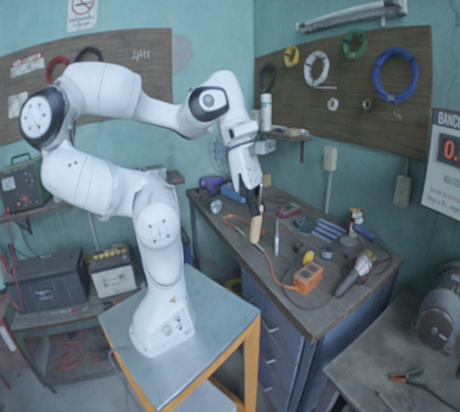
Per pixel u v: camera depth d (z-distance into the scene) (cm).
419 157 68.4
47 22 82.4
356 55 79.3
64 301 93.6
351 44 84.7
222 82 56.2
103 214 45.7
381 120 80.9
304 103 120.3
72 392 94.1
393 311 65.5
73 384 99.3
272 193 149.1
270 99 134.6
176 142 148.6
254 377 79.9
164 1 116.0
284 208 118.3
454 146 43.5
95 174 42.1
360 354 53.6
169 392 43.9
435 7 47.3
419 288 73.9
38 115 29.5
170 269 54.9
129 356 51.3
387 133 79.5
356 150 97.4
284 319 65.7
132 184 51.3
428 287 70.0
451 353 43.5
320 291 68.3
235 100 57.5
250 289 85.1
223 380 122.3
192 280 82.7
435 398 34.1
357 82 87.3
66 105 35.0
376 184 90.3
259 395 112.9
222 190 144.2
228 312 69.0
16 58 76.8
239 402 96.9
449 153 45.2
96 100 40.2
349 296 64.9
